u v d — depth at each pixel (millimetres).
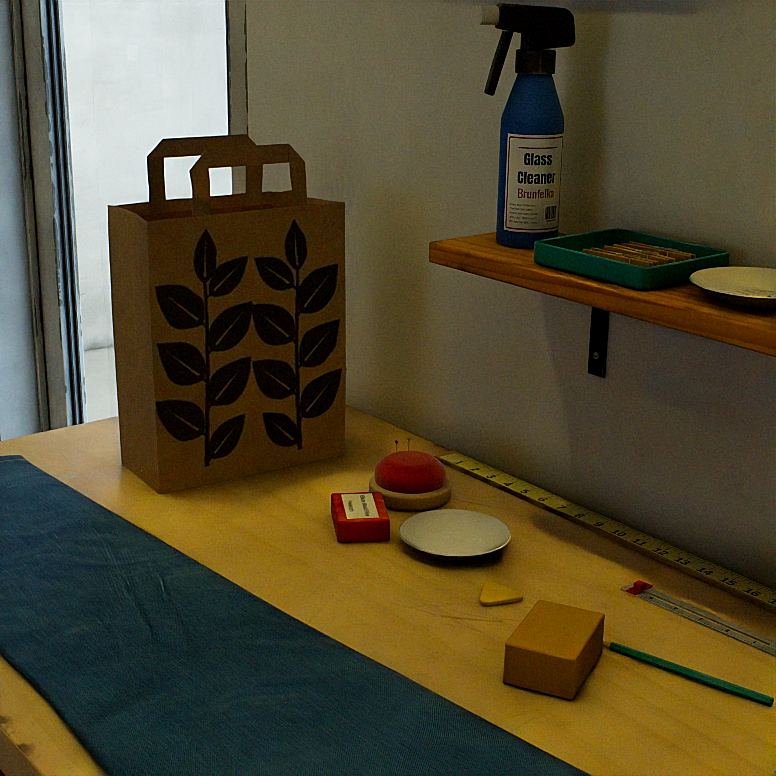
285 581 1131
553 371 1300
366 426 1518
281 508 1284
